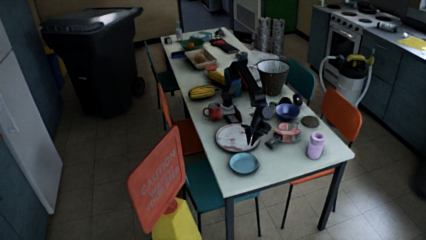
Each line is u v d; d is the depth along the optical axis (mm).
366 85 2635
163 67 4253
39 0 4152
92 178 2450
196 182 1769
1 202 1421
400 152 2475
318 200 2127
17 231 1507
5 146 1596
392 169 2313
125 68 3131
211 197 1665
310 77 2050
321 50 3520
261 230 1953
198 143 2077
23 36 2483
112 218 2093
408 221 1879
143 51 4844
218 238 1923
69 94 3756
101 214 2125
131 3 4630
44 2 4192
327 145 1550
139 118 3187
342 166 1535
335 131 2801
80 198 2262
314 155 1458
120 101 3169
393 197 2070
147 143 2820
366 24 2780
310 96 2071
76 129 3075
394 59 2410
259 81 2193
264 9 4754
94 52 2676
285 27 5034
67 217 2102
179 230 928
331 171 1768
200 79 2271
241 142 1609
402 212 1948
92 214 2126
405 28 2706
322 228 1878
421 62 2132
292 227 1952
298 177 1465
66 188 2356
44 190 2010
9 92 1765
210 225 2015
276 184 1440
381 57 2563
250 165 1460
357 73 2522
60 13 4359
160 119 3149
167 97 3528
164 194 895
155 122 3107
